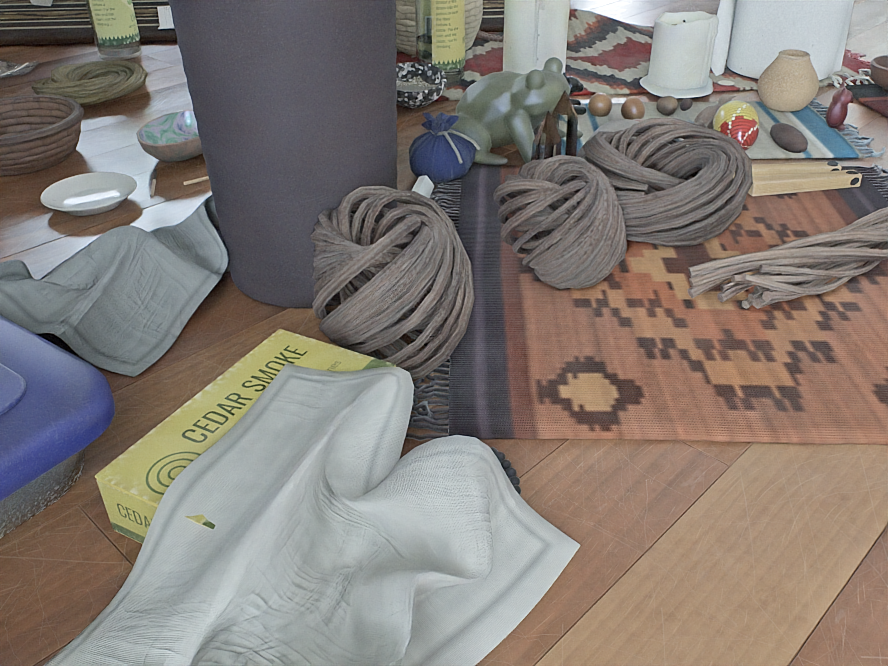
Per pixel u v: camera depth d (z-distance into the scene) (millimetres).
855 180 714
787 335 531
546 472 435
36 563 390
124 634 317
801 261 542
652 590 371
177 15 486
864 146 798
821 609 361
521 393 486
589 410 471
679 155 654
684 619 357
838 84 964
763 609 361
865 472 431
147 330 542
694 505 413
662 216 596
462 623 354
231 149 512
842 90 811
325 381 438
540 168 589
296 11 458
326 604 353
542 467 438
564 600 367
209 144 526
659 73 942
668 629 353
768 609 361
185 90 996
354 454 411
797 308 558
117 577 382
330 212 514
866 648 344
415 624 350
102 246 551
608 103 874
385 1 496
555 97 755
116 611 337
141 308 545
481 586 371
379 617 323
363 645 330
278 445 395
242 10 456
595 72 1016
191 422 417
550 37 939
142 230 554
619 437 454
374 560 370
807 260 542
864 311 553
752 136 768
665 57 928
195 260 602
